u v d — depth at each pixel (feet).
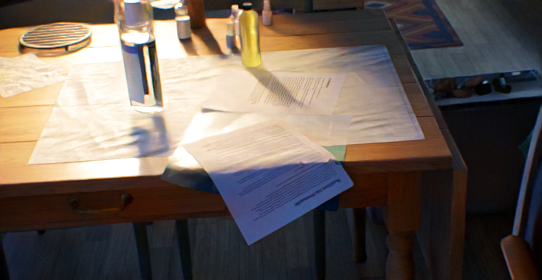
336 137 5.386
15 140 5.586
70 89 6.288
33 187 5.091
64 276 8.488
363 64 6.440
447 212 5.398
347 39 6.936
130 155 5.313
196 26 7.314
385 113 5.665
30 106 6.056
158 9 15.827
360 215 8.176
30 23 8.257
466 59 12.942
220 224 9.179
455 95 8.681
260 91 6.084
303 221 9.149
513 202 9.058
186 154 5.279
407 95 5.908
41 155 5.373
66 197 5.304
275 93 6.040
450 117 8.522
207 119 5.715
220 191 5.013
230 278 8.309
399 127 5.471
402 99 5.848
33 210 5.335
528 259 4.479
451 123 8.553
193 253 8.720
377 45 6.775
